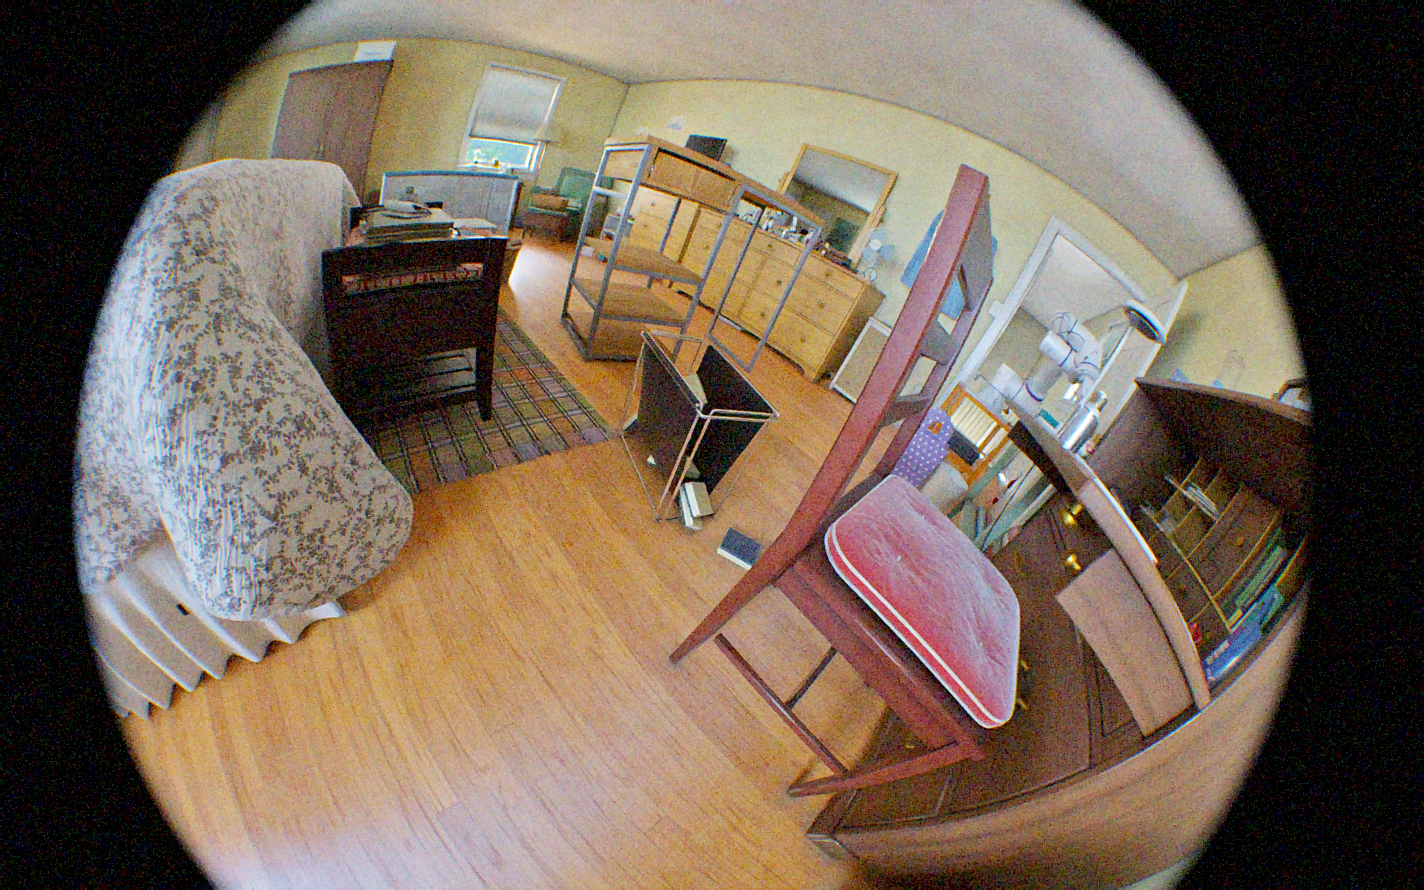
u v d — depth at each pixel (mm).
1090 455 631
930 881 317
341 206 757
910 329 272
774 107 2110
